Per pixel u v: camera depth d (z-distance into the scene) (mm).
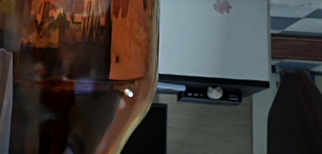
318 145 76
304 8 2901
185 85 2346
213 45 2285
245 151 2578
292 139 84
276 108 91
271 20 3168
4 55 90
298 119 83
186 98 2408
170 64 2281
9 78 90
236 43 2279
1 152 85
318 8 2867
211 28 2304
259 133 2581
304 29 3288
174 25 2321
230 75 2248
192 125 2629
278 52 3909
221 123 2620
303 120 81
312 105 81
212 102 2445
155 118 2453
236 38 2285
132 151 2425
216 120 2625
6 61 89
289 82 87
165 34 2314
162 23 2327
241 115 2621
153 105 2468
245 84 2234
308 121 80
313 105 81
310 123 79
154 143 2426
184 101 2507
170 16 2332
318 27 3221
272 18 3128
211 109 2640
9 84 91
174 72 2271
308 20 3103
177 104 2660
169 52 2294
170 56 2289
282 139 88
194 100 2444
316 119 80
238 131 2604
